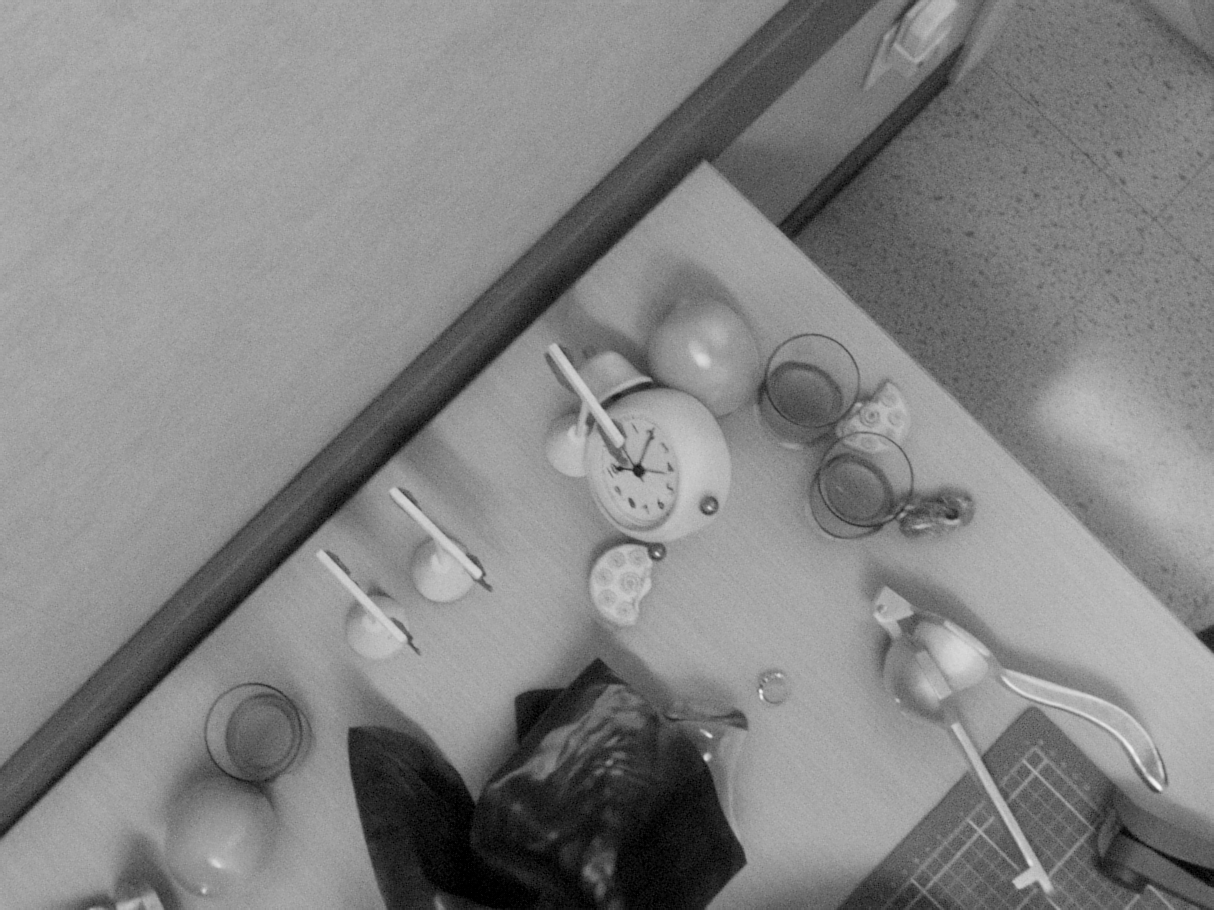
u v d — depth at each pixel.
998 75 2.019
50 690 1.050
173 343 0.792
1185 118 2.013
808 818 1.143
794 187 1.780
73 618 0.980
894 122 1.942
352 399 1.097
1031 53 2.025
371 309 0.988
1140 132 2.009
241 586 1.159
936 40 1.557
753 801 1.145
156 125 0.622
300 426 1.052
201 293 0.774
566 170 1.084
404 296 1.019
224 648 1.158
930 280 1.971
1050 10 2.036
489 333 1.171
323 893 1.129
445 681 1.156
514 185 1.023
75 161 0.594
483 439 1.187
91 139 0.591
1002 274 1.973
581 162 1.097
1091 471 1.932
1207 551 1.917
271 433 1.016
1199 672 1.164
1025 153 2.001
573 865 1.126
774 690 1.159
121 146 0.612
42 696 1.046
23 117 0.545
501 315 1.160
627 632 1.164
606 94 1.027
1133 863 1.103
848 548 1.177
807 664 1.162
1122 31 2.033
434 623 1.163
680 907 1.083
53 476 0.796
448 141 0.878
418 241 0.962
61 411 0.748
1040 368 1.954
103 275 0.680
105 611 1.019
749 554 1.175
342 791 1.142
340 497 1.190
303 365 0.968
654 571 1.172
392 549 1.172
